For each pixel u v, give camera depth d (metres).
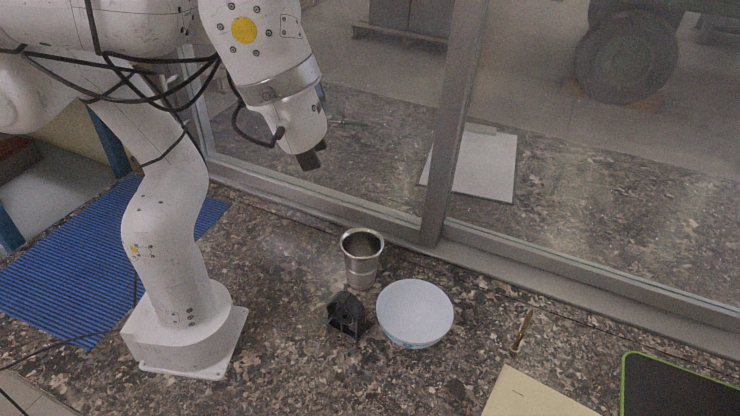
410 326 0.723
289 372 0.667
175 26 0.367
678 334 0.731
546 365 0.689
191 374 0.654
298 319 0.738
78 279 0.784
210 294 0.633
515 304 0.776
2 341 0.690
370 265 0.739
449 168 0.734
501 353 0.702
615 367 0.690
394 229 0.874
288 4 0.371
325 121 0.441
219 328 0.635
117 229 0.881
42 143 1.168
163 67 0.867
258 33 0.359
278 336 0.713
